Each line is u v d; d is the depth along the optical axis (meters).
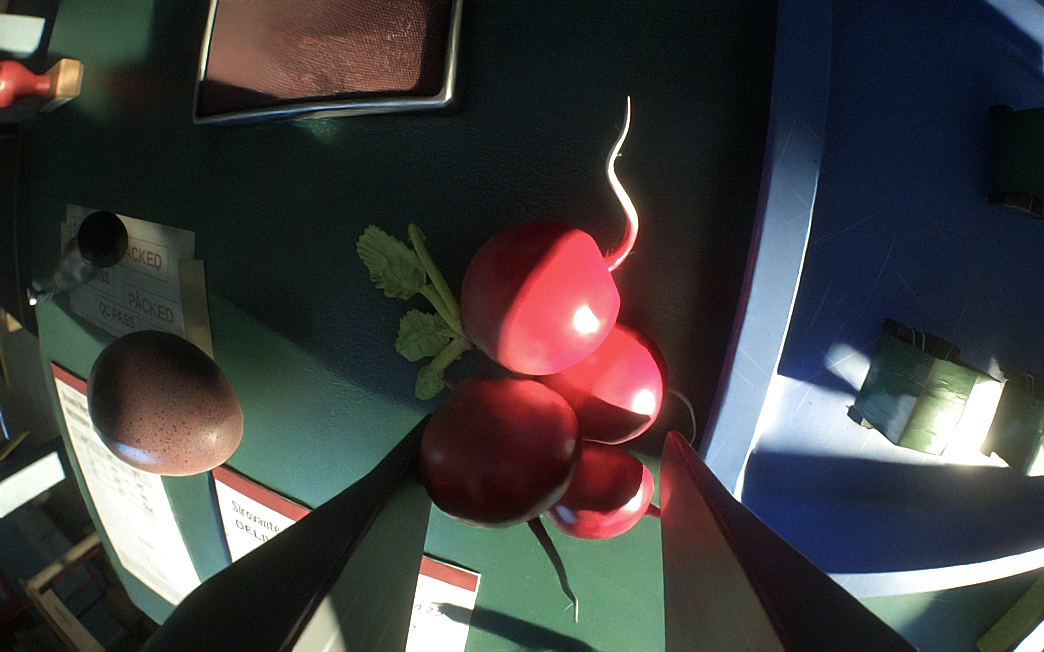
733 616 0.058
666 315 0.128
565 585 0.086
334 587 0.052
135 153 0.149
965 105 0.091
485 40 0.117
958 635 0.137
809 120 0.082
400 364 0.147
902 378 0.093
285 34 0.114
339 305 0.146
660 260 0.124
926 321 0.111
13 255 0.428
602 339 0.091
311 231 0.141
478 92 0.121
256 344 0.157
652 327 0.129
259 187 0.141
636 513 0.104
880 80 0.097
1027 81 0.079
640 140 0.117
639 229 0.123
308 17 0.112
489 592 0.167
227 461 0.179
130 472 0.204
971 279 0.104
